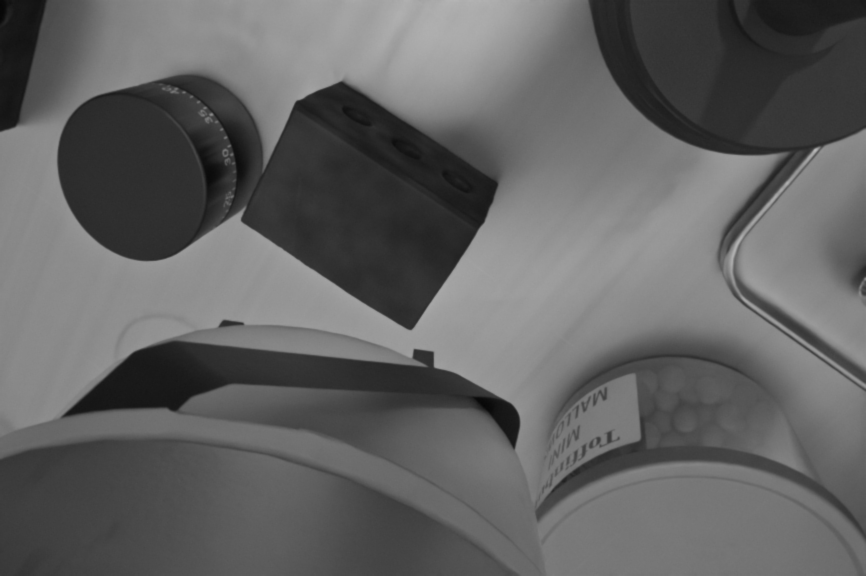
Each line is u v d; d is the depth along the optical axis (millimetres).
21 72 311
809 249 264
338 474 56
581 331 302
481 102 276
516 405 322
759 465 215
